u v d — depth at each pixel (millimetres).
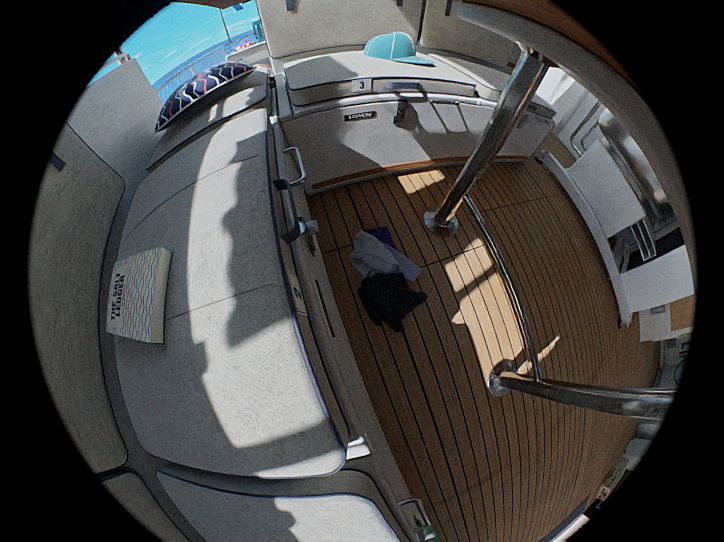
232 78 286
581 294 644
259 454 134
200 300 175
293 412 153
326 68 355
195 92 252
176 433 126
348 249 699
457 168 826
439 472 460
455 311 638
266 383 159
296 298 201
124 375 138
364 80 348
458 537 285
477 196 778
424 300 640
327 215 739
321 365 209
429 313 637
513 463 432
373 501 124
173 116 254
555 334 596
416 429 524
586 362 538
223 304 177
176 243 193
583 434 395
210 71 250
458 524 332
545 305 635
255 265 193
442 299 650
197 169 235
